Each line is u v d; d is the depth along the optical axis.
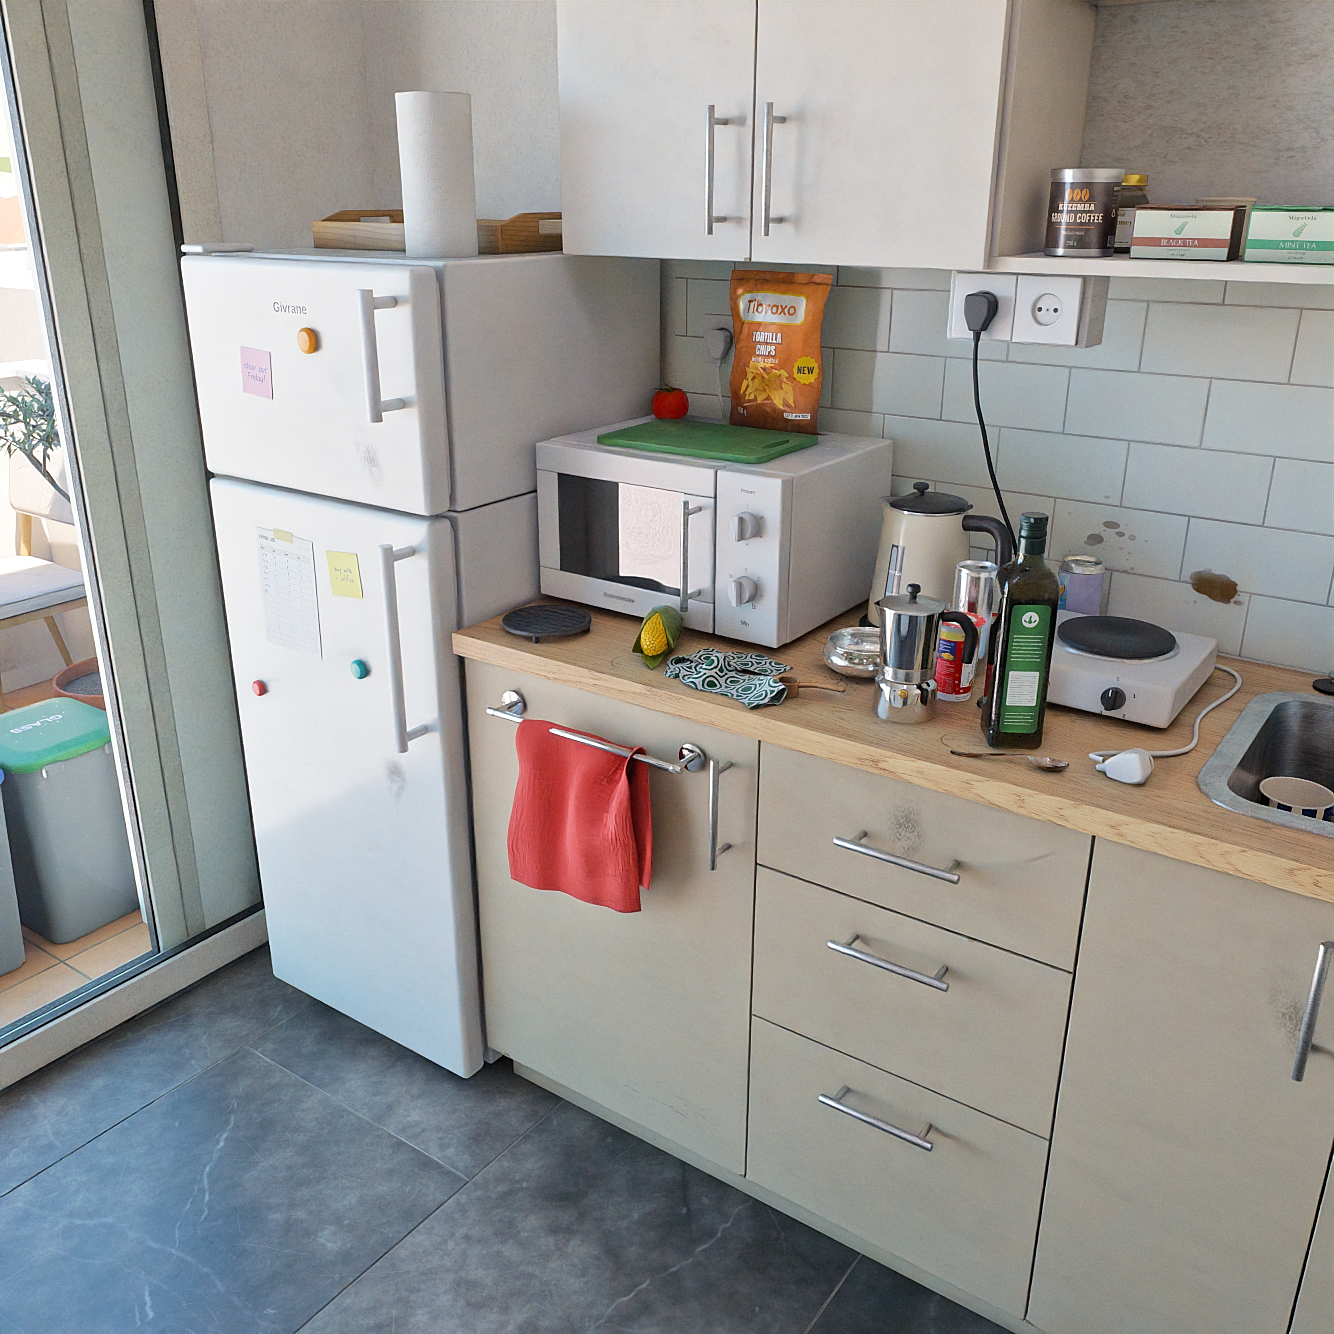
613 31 1.791
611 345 2.133
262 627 2.198
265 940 2.703
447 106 1.811
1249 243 1.460
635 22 1.766
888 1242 1.799
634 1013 1.978
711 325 2.190
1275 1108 1.393
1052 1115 1.571
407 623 1.964
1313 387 1.679
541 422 2.027
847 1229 1.840
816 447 1.943
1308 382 1.681
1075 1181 1.579
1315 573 1.744
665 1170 2.092
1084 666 1.631
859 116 1.616
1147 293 1.767
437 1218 1.993
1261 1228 1.446
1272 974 1.351
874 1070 1.721
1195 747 1.542
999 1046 1.587
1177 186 1.696
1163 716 1.564
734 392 2.077
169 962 2.509
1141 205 1.512
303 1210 2.009
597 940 1.979
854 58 1.598
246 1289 1.864
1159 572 1.870
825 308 2.064
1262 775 1.672
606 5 1.785
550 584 2.057
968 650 1.585
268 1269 1.899
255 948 2.696
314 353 1.908
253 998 2.534
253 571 2.165
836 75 1.618
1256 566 1.787
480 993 2.235
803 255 1.719
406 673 2.002
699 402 2.264
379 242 2.101
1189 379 1.767
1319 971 1.276
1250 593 1.803
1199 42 1.631
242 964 2.645
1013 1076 1.588
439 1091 2.274
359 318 1.741
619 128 1.832
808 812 1.657
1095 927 1.459
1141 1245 1.549
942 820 1.539
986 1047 1.599
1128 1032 1.473
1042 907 1.492
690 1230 1.971
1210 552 1.819
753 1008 1.822
